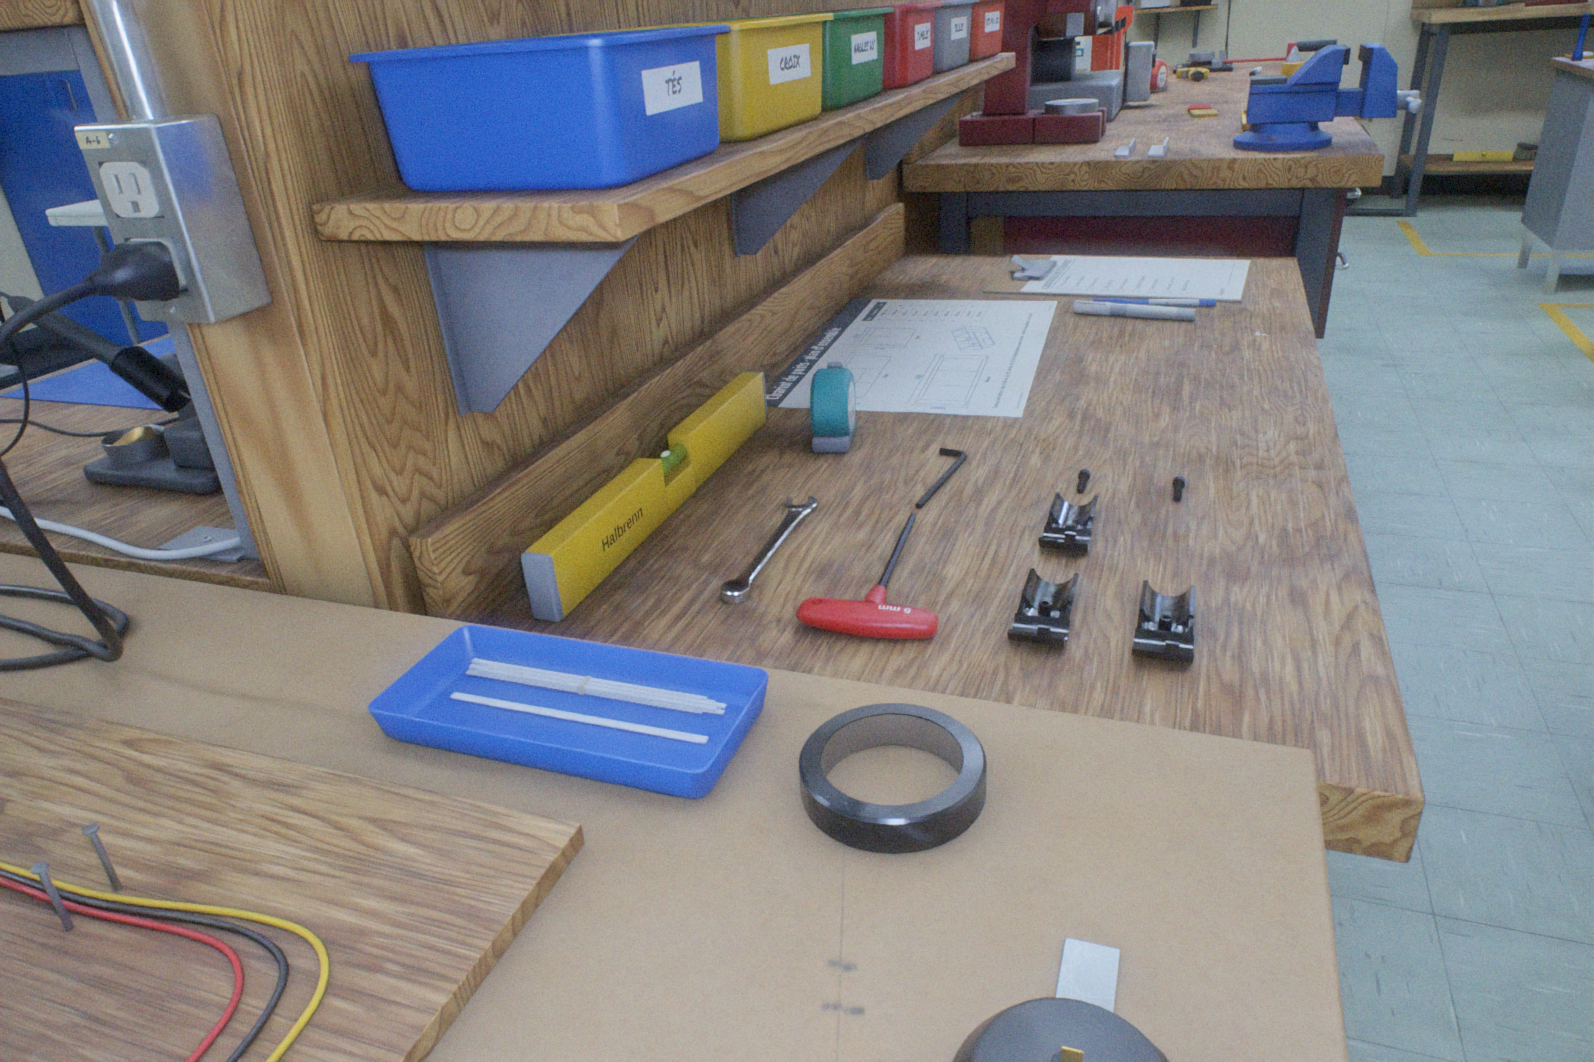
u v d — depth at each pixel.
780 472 0.942
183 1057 0.364
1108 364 1.147
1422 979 1.296
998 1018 0.343
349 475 0.653
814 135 0.785
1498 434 2.745
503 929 0.408
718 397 0.978
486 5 0.726
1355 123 1.783
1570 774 1.600
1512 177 5.419
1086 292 1.407
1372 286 4.075
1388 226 4.976
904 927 0.409
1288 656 0.638
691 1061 0.363
